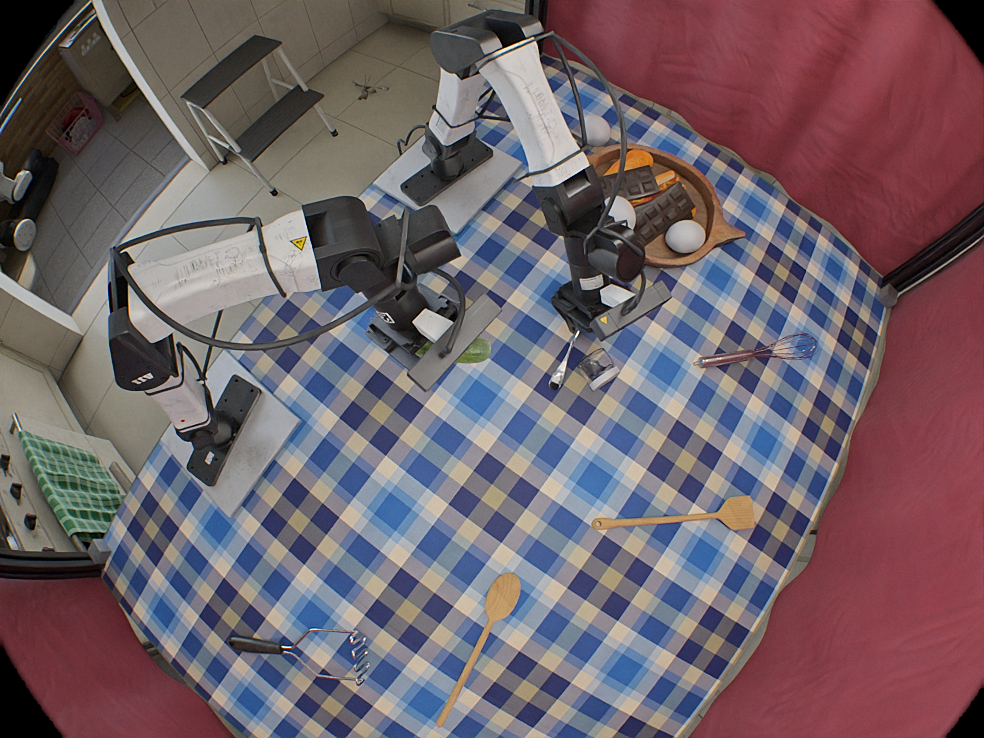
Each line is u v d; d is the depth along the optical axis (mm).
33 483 734
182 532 674
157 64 1124
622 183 803
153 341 348
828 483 728
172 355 410
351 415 742
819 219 1560
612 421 751
